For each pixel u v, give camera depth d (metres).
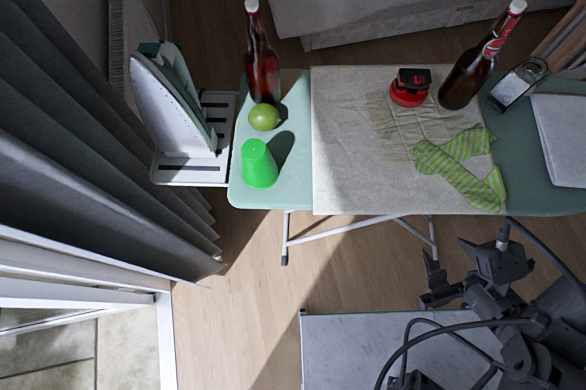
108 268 0.997
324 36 1.846
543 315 0.337
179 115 0.573
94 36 0.994
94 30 1.002
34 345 1.388
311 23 1.588
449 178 0.655
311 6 1.535
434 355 0.606
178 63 0.609
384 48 1.960
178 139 0.640
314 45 1.894
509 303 0.379
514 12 0.504
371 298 1.431
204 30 2.043
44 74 0.461
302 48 1.973
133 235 0.717
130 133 0.742
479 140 0.678
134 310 1.432
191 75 1.913
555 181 0.649
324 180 0.665
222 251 1.522
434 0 1.768
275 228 1.558
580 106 0.711
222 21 2.069
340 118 0.719
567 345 0.313
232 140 1.743
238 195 0.657
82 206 0.536
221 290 1.457
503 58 1.914
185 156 0.718
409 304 1.419
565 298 0.323
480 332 0.619
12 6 0.433
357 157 0.683
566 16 1.288
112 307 1.216
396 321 0.629
